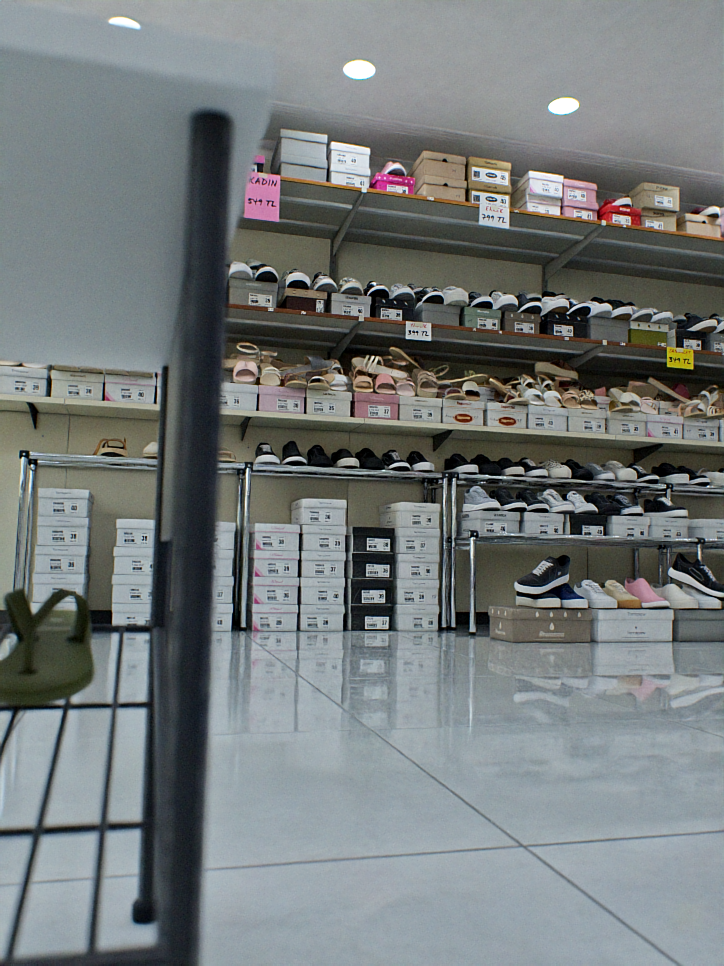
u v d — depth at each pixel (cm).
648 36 332.8
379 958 62.0
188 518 28.9
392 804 101.0
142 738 134.1
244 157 34.0
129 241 43.4
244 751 126.7
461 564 388.0
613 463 395.1
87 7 322.5
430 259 447.1
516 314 390.7
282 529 335.3
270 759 122.1
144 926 66.5
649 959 62.8
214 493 29.4
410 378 372.3
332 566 339.8
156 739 49.8
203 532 29.0
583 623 314.0
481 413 370.5
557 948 64.2
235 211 39.3
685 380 474.4
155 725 51.7
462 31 332.2
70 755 121.9
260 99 29.6
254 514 365.0
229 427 365.6
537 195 402.0
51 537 312.5
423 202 384.8
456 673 219.4
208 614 28.9
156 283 50.0
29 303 54.6
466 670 225.9
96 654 243.8
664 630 322.8
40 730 138.6
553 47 341.2
